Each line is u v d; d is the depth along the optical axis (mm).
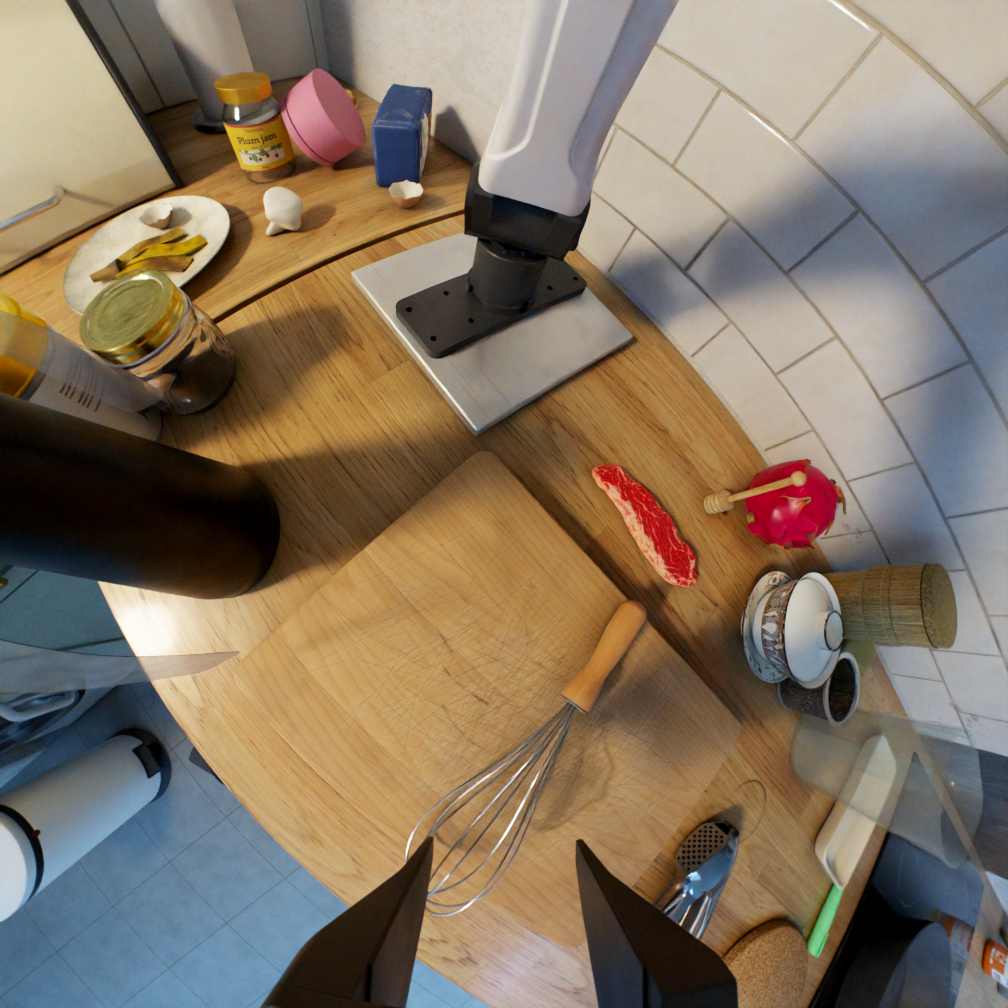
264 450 230
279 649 180
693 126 194
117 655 606
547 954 166
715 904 182
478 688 204
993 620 195
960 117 87
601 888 75
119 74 164
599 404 311
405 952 61
